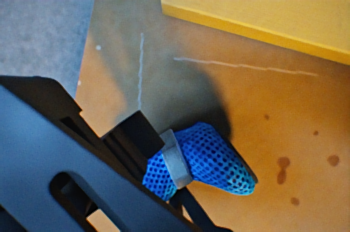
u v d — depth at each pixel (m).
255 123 0.169
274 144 0.168
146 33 0.170
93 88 0.170
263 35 0.156
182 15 0.161
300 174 0.168
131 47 0.170
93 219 0.169
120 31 0.171
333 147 0.168
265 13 0.149
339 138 0.168
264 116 0.169
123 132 0.073
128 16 0.171
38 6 0.981
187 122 0.169
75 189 0.054
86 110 0.170
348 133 0.168
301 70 0.169
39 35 0.979
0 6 0.983
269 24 0.149
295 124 0.168
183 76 0.170
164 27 0.170
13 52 0.980
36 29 0.980
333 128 0.168
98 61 0.170
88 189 0.052
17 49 0.980
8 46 0.980
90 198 0.053
